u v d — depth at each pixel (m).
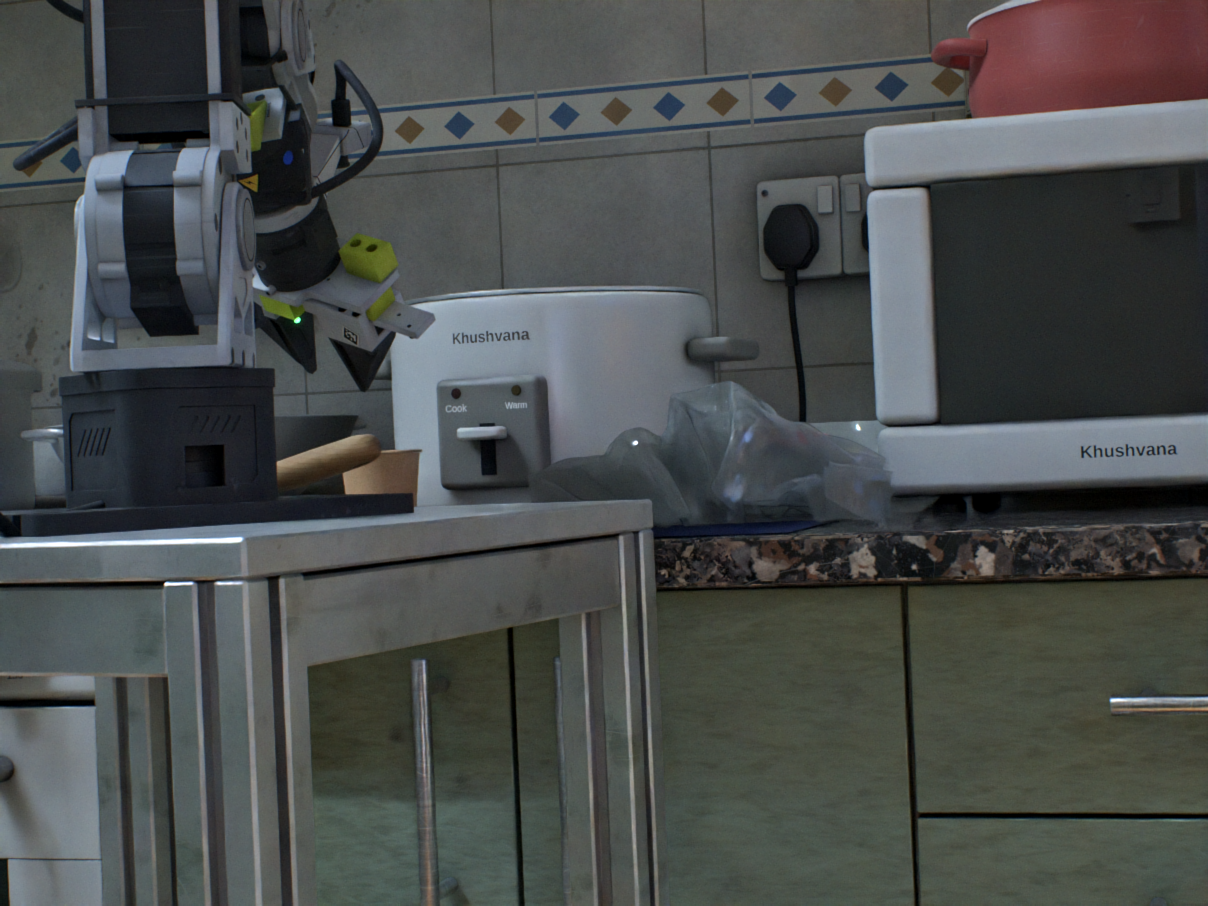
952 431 1.445
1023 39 1.519
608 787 1.115
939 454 1.447
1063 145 1.422
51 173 2.090
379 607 0.902
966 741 1.268
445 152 1.975
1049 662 1.254
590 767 1.120
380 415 1.996
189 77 1.067
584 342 1.572
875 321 1.460
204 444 1.024
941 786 1.273
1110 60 1.480
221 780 0.830
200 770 0.826
